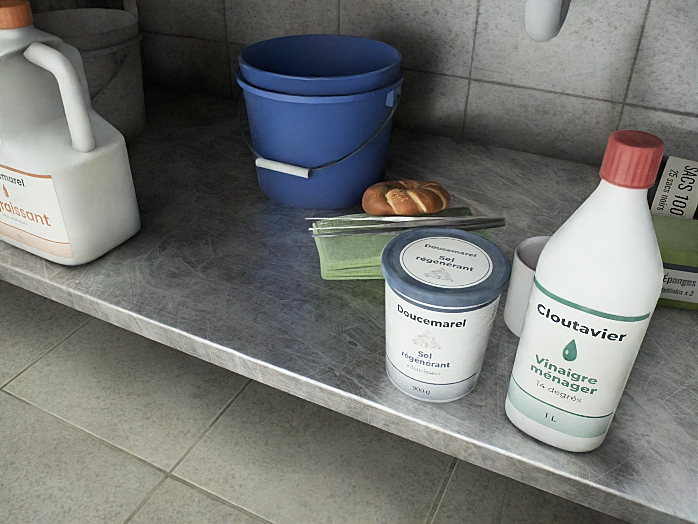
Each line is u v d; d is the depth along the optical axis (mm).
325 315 657
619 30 891
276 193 858
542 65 966
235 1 1156
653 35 874
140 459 741
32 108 672
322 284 704
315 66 931
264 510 684
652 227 412
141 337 926
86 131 673
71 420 788
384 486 712
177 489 705
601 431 491
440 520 675
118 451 749
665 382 577
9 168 674
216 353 622
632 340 434
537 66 970
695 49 858
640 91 920
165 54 1297
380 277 713
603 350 440
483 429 529
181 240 781
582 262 421
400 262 516
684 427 531
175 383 847
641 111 933
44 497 692
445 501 696
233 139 1056
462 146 1041
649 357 606
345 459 743
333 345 618
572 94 968
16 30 637
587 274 420
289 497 698
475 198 884
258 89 762
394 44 1059
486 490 708
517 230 810
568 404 479
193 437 769
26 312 972
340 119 768
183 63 1288
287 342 621
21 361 878
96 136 710
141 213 838
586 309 430
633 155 380
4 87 636
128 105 1007
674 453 507
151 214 836
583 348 447
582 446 499
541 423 503
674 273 645
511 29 959
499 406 551
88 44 906
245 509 686
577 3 898
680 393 565
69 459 737
